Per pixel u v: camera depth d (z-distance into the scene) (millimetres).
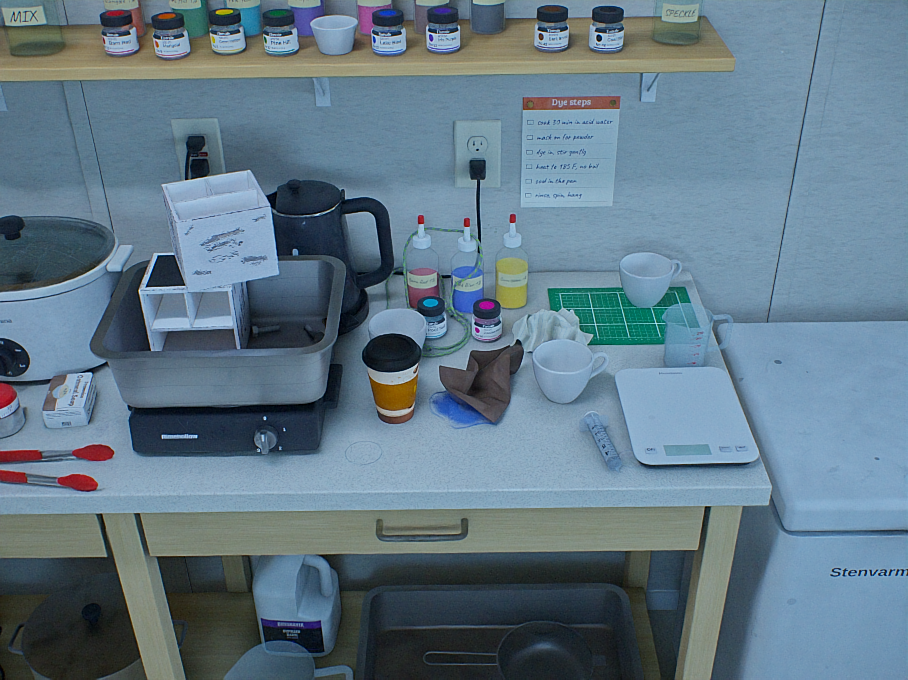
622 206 1814
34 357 1554
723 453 1406
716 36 1539
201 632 2129
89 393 1525
